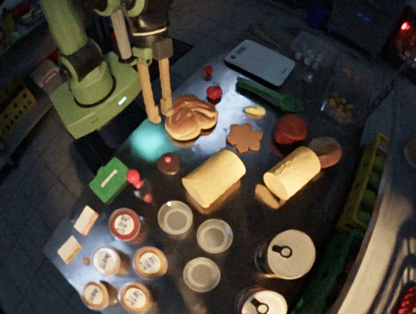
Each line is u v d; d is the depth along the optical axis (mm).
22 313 857
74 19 552
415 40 2058
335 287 631
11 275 968
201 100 668
